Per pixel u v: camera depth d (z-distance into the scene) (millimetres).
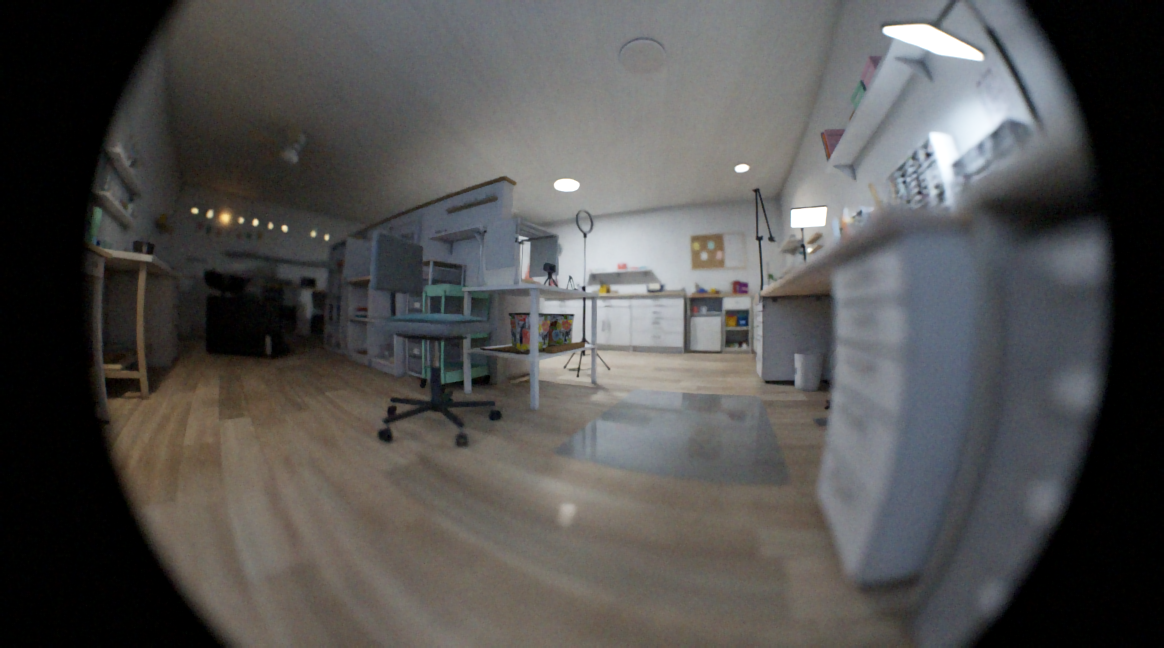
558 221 5878
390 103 2044
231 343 1747
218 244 2545
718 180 3829
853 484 425
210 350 1561
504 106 2351
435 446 1062
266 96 1375
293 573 262
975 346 263
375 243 1204
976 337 263
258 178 2587
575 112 2498
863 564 294
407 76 1774
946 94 522
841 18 1047
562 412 1643
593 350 2446
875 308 436
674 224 4925
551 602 399
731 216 4536
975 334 264
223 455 481
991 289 209
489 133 2763
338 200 3944
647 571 489
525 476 914
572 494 818
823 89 1705
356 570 356
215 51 652
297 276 3986
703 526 631
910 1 463
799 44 1420
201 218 2200
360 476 721
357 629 218
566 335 2307
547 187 4222
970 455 203
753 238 4372
